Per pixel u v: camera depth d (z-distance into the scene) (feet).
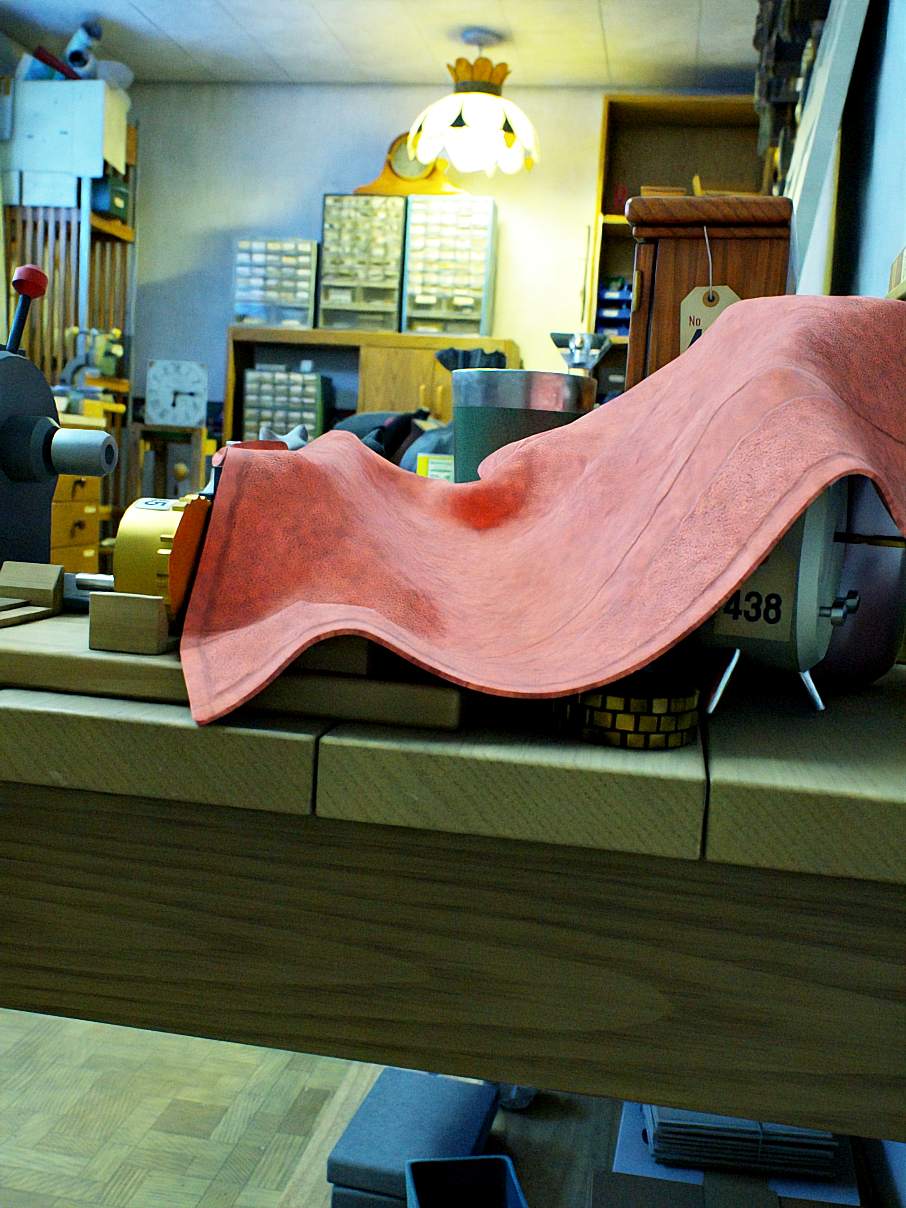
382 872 1.488
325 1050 1.525
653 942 1.437
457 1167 3.218
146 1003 1.563
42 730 1.379
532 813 1.288
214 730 1.343
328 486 1.706
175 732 1.351
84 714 1.370
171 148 15.554
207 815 1.521
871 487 1.742
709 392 1.681
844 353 1.631
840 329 1.655
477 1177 3.230
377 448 2.751
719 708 1.634
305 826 1.499
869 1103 1.412
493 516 1.963
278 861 1.510
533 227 14.860
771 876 1.405
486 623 1.691
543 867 1.451
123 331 14.829
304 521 1.654
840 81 6.255
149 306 15.823
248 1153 4.753
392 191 14.310
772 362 1.507
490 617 1.708
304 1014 1.525
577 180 14.711
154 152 15.599
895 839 1.225
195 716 1.348
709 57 13.306
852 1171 3.097
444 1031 1.495
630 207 2.379
